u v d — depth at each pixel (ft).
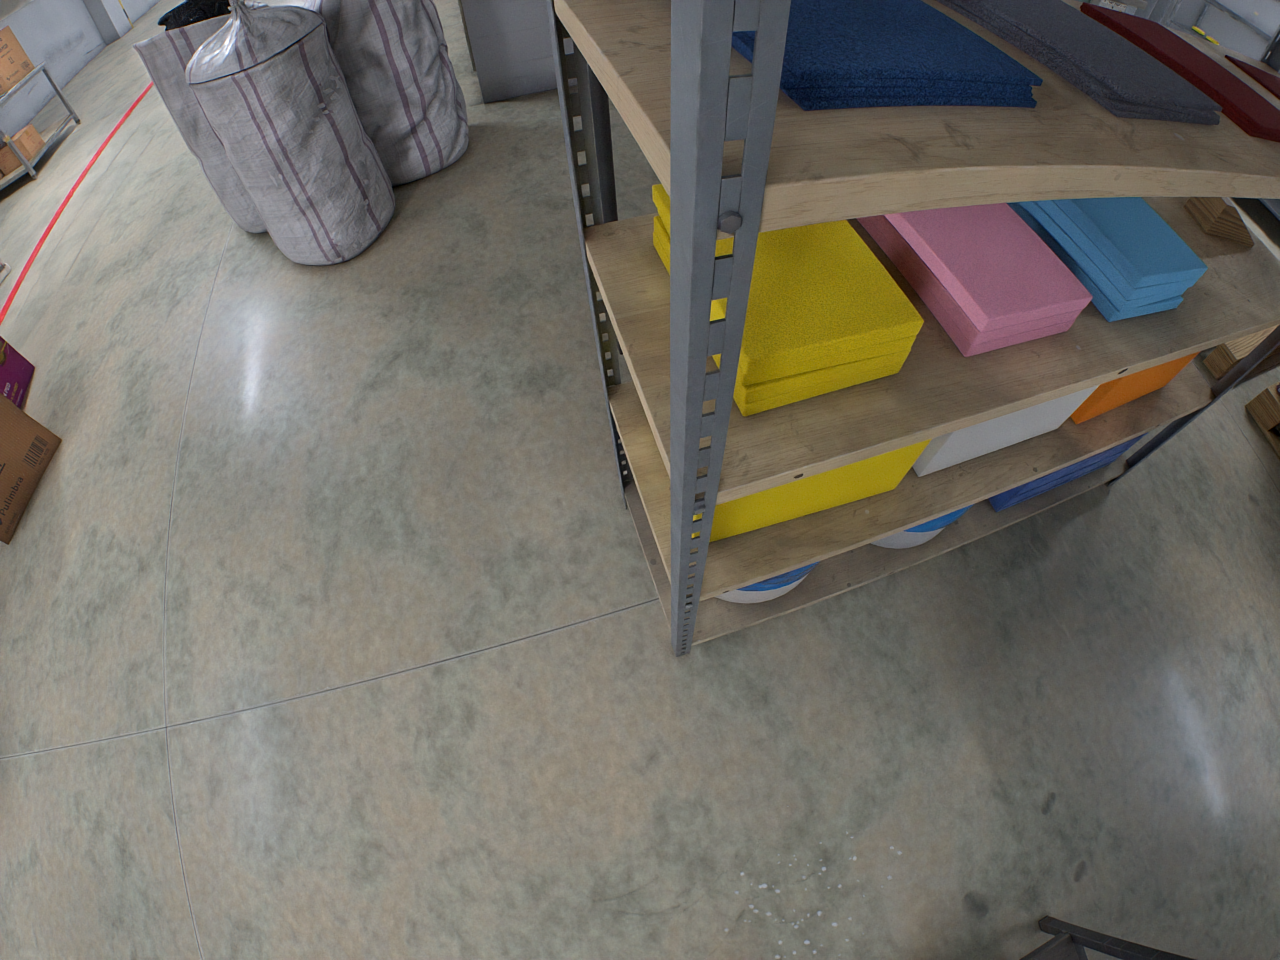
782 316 1.762
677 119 0.750
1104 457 4.457
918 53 0.991
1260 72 1.894
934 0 1.458
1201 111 1.145
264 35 3.899
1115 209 2.235
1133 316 2.291
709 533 2.093
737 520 2.891
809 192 0.862
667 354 2.079
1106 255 2.147
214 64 3.811
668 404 1.975
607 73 1.092
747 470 1.859
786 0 0.552
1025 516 4.604
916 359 2.101
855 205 0.914
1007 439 3.255
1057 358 2.141
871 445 1.914
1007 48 1.275
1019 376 2.083
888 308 1.797
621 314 2.172
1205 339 2.279
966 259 2.060
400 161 6.830
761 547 3.060
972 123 0.988
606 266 2.302
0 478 4.317
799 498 2.879
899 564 4.395
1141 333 2.255
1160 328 2.285
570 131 1.987
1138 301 2.167
